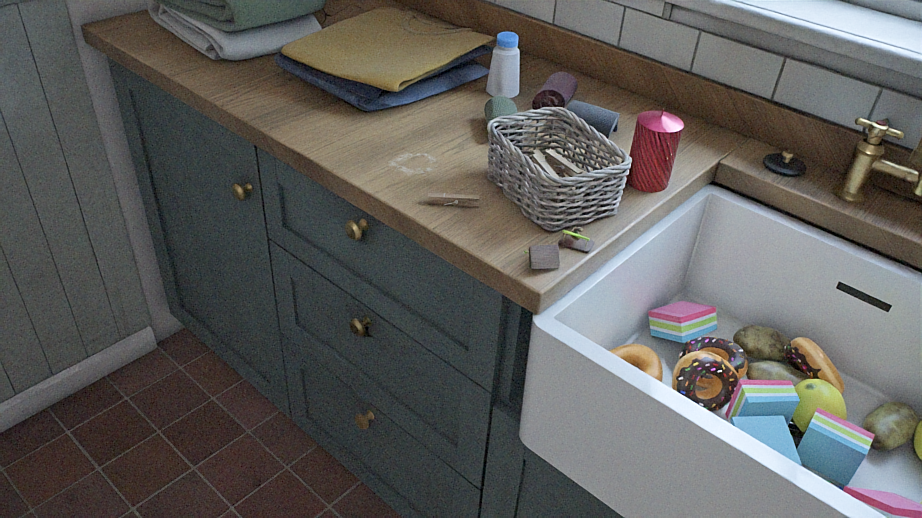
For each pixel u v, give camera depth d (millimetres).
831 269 1155
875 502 893
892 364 1152
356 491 1761
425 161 1191
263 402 1961
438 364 1233
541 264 974
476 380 1177
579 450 1017
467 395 1214
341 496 1752
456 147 1231
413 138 1248
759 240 1217
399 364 1337
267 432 1884
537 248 973
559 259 986
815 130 1227
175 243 1825
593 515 1134
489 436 1238
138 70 1466
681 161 1232
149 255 1961
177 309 2001
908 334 1116
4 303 1713
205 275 1782
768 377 1153
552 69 1501
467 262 1021
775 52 1235
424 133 1264
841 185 1172
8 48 1480
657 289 1253
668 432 882
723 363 1105
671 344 1253
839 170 1229
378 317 1300
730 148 1276
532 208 1058
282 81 1396
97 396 1949
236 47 1422
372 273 1266
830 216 1151
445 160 1196
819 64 1200
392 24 1499
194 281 1848
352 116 1300
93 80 1642
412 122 1293
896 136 1090
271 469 1798
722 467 848
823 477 1054
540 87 1431
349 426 1596
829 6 1241
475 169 1179
